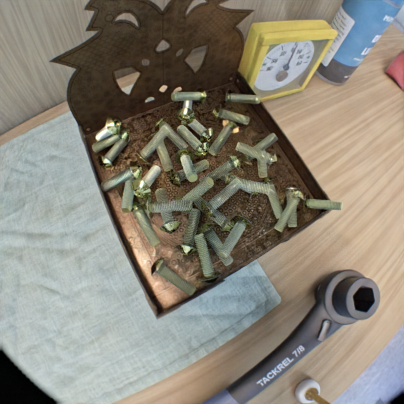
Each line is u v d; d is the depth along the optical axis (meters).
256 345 0.180
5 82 0.176
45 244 0.182
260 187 0.181
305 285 0.209
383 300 0.211
